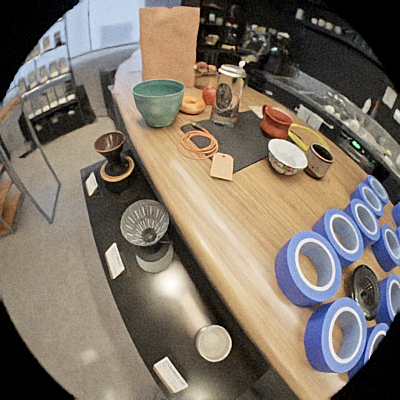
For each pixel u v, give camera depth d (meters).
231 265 0.273
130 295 0.453
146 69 0.642
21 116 1.422
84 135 2.033
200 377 0.342
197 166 0.407
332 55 1.289
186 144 0.452
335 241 0.266
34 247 1.058
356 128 1.158
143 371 0.752
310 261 0.288
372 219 0.318
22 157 1.663
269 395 0.516
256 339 0.214
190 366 0.358
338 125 1.249
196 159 0.420
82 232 1.231
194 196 0.351
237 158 0.438
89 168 0.737
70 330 0.792
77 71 1.855
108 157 0.573
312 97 1.659
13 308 0.698
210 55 1.843
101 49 1.819
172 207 0.336
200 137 0.478
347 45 1.060
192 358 0.372
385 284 0.214
